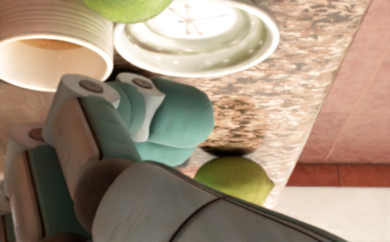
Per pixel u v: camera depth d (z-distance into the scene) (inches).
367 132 122.14
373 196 133.43
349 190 133.64
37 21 15.27
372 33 93.84
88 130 7.43
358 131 121.76
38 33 15.17
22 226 7.69
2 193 9.64
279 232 6.25
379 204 132.94
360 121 118.17
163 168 6.71
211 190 6.63
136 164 6.72
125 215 6.42
